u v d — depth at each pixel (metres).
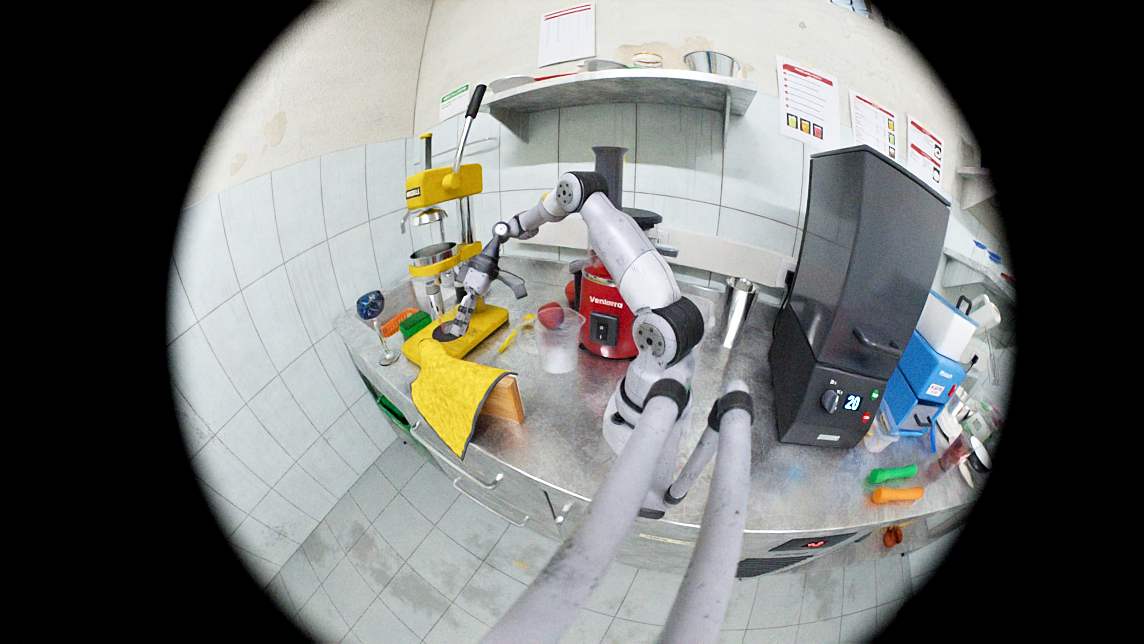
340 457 0.774
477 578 0.626
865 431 0.276
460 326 0.472
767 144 0.484
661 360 0.319
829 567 0.338
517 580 0.659
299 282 0.558
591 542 0.061
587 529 0.067
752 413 0.123
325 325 0.733
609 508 0.075
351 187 0.685
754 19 0.234
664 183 0.677
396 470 1.018
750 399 0.132
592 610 0.553
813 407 0.331
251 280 0.307
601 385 0.550
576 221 0.799
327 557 0.349
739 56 0.354
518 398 0.437
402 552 0.612
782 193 0.538
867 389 0.278
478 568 0.674
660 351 0.311
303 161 0.383
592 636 0.432
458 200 0.562
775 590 0.453
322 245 0.639
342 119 0.458
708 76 0.306
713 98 0.403
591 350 0.627
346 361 0.871
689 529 0.289
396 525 0.730
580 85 0.433
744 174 0.565
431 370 0.429
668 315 0.301
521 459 0.392
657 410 0.126
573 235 0.826
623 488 0.083
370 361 0.559
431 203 0.455
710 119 0.519
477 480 0.452
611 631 0.454
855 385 0.291
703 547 0.059
